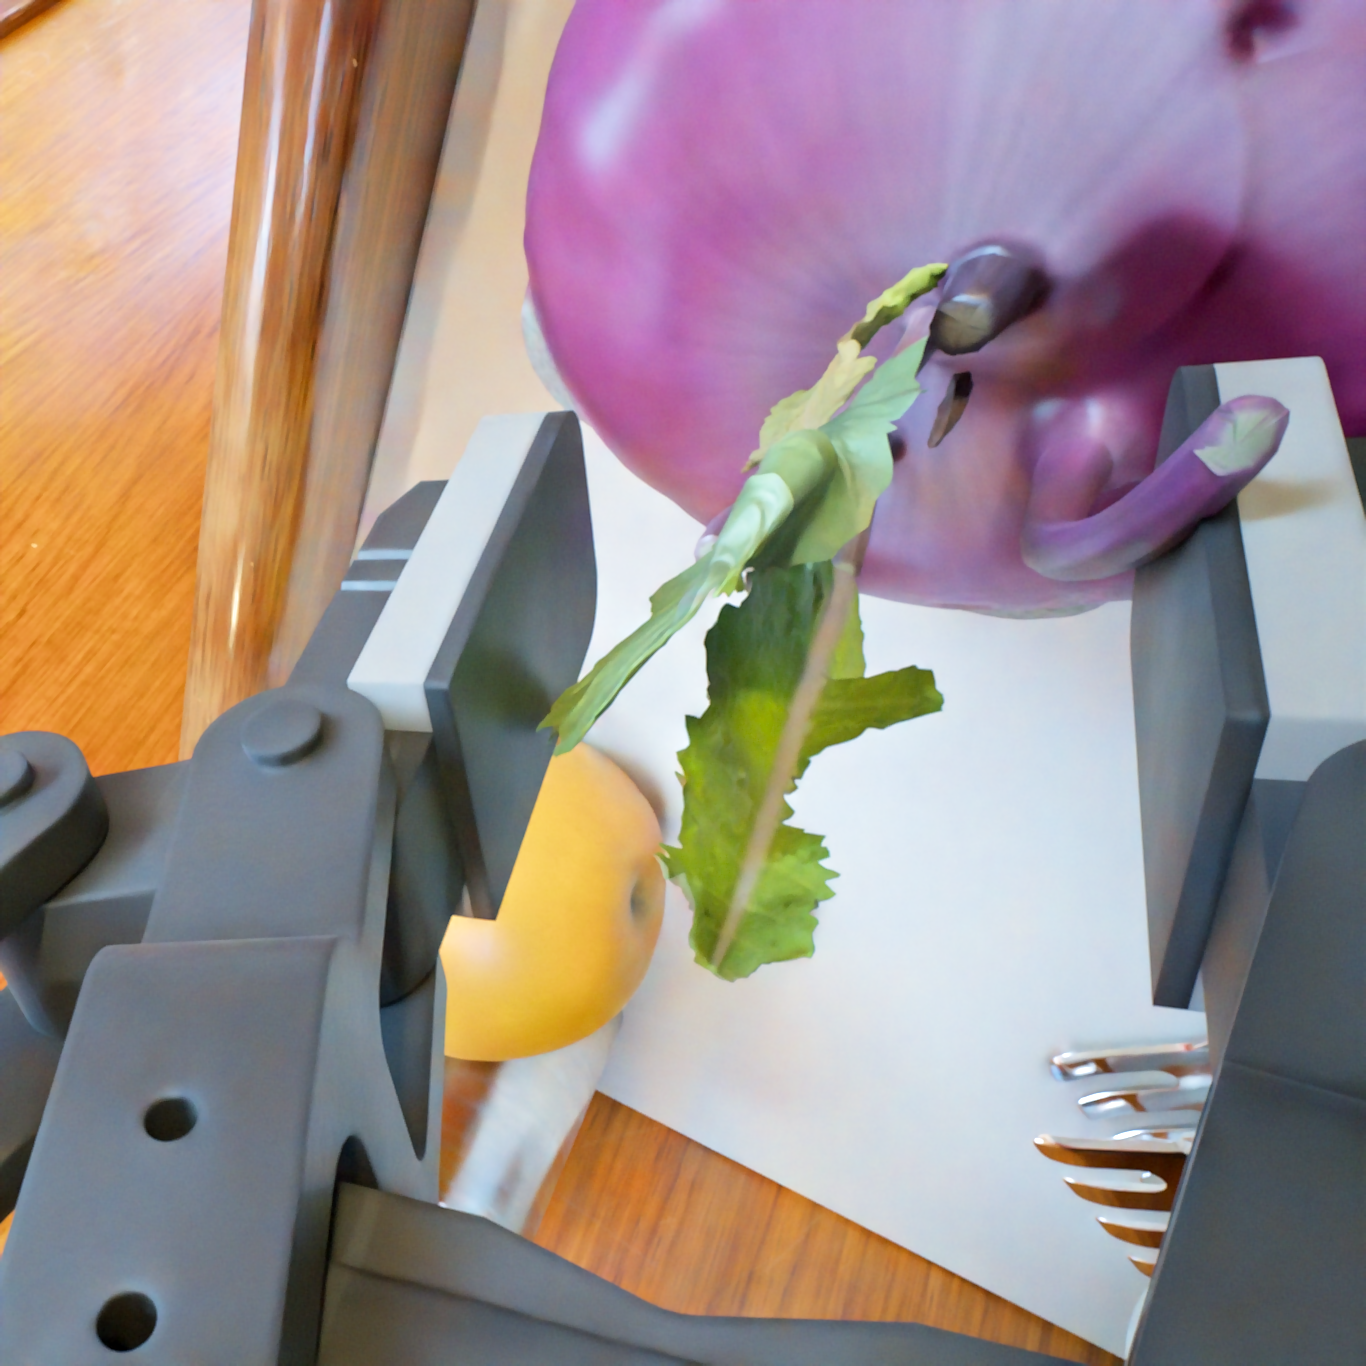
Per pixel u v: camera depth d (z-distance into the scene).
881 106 0.112
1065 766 0.227
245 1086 0.056
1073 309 0.116
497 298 0.223
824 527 0.092
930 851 0.254
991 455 0.131
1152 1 0.099
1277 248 0.105
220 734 0.084
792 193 0.121
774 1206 0.350
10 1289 0.053
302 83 0.174
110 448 0.538
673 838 0.287
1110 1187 0.252
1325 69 0.097
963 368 0.127
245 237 0.195
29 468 0.529
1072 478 0.118
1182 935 0.072
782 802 0.112
